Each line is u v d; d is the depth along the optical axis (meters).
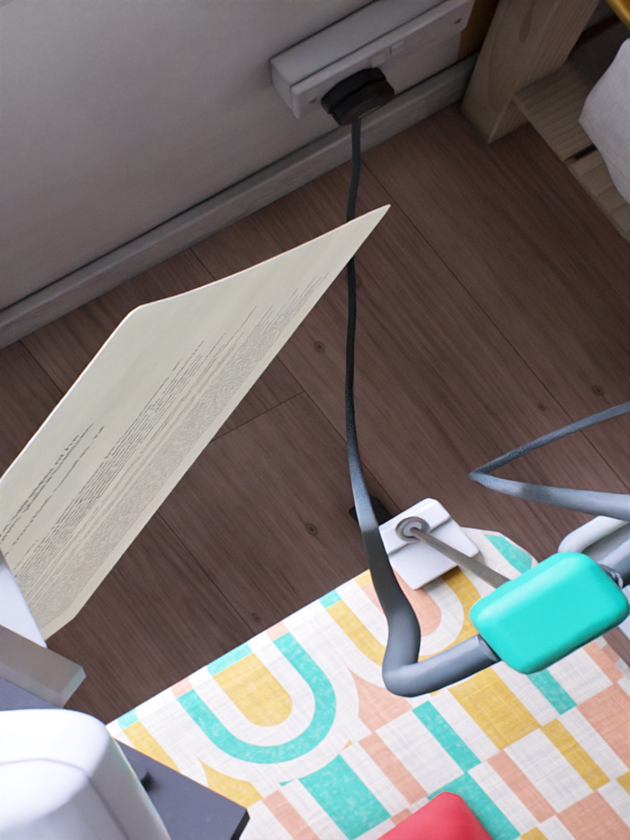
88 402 0.310
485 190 1.692
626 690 0.779
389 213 1.691
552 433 1.140
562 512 1.679
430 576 0.772
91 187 1.293
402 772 0.777
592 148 1.490
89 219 1.396
